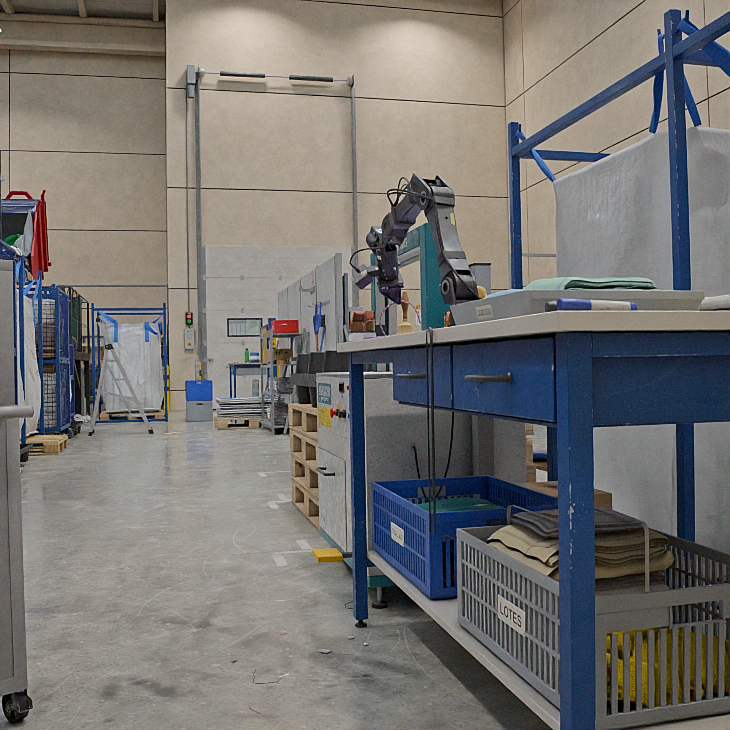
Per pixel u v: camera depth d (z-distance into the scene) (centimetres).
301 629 260.1
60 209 2082.3
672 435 278.9
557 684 137.8
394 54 1738.3
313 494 434.1
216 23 1652.4
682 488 254.7
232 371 1226.0
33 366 826.3
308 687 212.1
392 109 1736.3
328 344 903.0
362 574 260.9
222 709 198.7
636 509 317.5
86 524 443.1
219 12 1653.9
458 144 1769.7
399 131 1739.5
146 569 341.3
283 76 1672.2
